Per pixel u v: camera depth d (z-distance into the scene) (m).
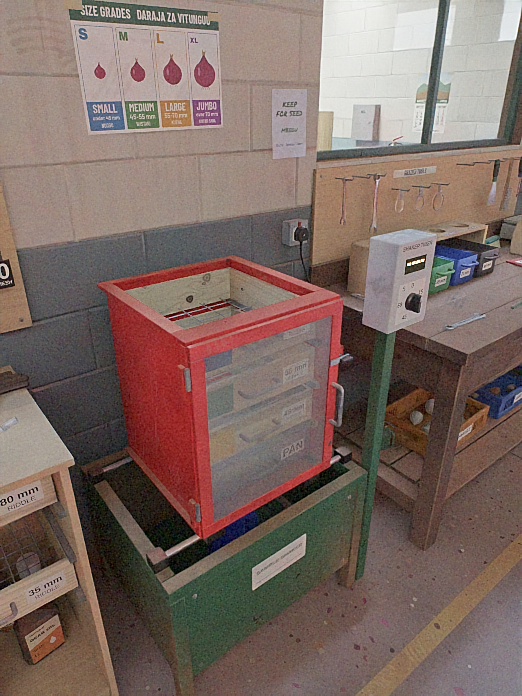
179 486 1.306
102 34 1.208
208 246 1.618
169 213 1.490
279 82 1.572
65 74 1.191
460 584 1.758
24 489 1.041
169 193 1.468
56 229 1.303
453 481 1.920
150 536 1.793
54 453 1.004
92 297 1.432
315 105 1.688
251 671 1.487
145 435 1.412
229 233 1.652
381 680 1.463
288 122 1.640
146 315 1.123
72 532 1.085
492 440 2.154
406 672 1.483
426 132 2.202
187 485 1.257
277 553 1.393
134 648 1.549
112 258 1.428
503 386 2.533
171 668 1.369
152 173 1.414
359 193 1.947
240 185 1.613
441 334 1.573
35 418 1.116
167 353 1.127
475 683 1.455
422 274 1.287
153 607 1.337
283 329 1.141
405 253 1.207
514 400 2.334
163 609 1.258
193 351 1.000
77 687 1.333
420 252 1.246
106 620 1.634
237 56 1.449
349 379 2.386
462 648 1.549
